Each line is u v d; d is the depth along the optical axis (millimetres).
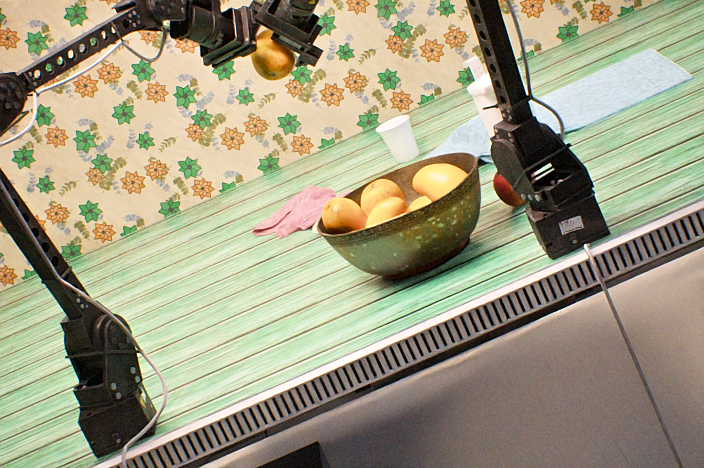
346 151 4252
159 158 4339
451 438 4047
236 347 3358
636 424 3754
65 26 4253
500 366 4289
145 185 4351
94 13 4251
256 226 4001
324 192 3939
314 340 3229
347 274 3474
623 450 3676
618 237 3096
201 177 4356
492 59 3064
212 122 4328
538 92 4052
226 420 3093
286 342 3277
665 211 3106
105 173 4338
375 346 3096
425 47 4324
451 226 3262
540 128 3113
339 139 4359
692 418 3680
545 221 3098
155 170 4344
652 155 3384
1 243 4358
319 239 3737
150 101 4307
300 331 3298
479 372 4307
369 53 4318
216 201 4317
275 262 3718
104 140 4320
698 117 3471
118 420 3125
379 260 3277
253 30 3487
